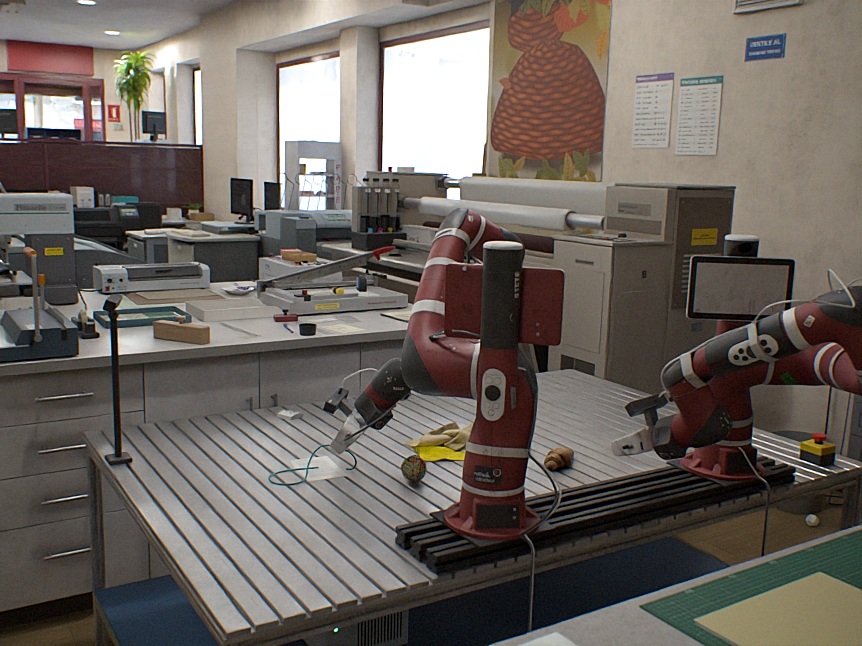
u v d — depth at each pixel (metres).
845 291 1.746
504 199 5.150
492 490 1.845
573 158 5.775
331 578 1.738
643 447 2.098
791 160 4.413
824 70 4.226
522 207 4.561
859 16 4.059
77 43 14.353
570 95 5.756
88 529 2.901
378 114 8.464
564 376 3.463
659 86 5.107
